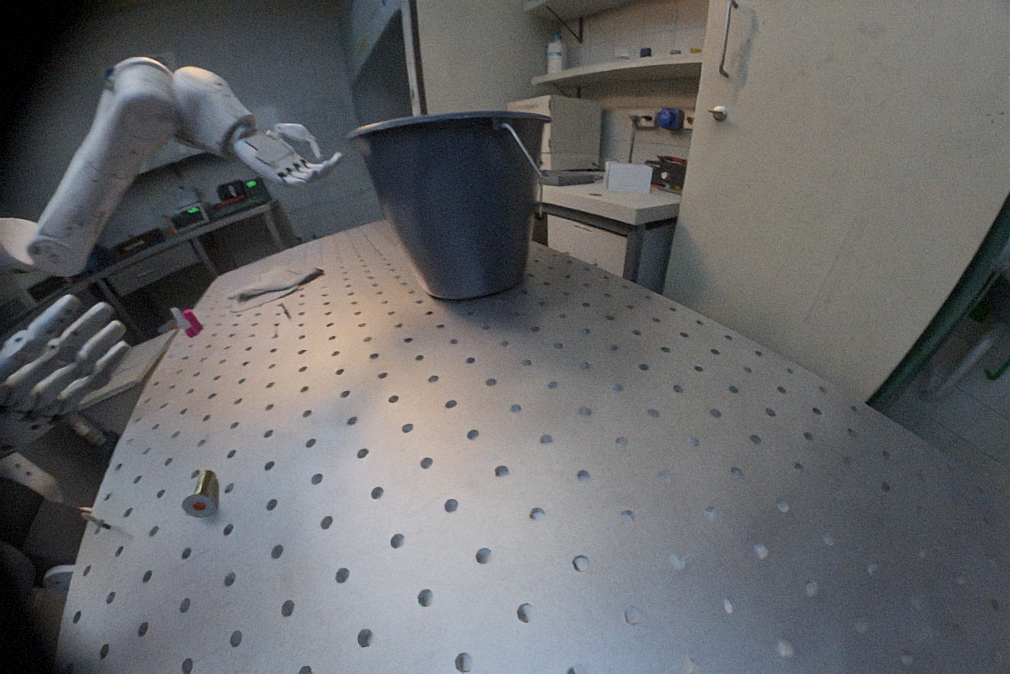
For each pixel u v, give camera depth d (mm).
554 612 156
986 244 258
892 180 316
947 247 289
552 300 469
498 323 414
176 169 1017
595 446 262
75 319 547
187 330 363
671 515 210
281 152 290
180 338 372
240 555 146
